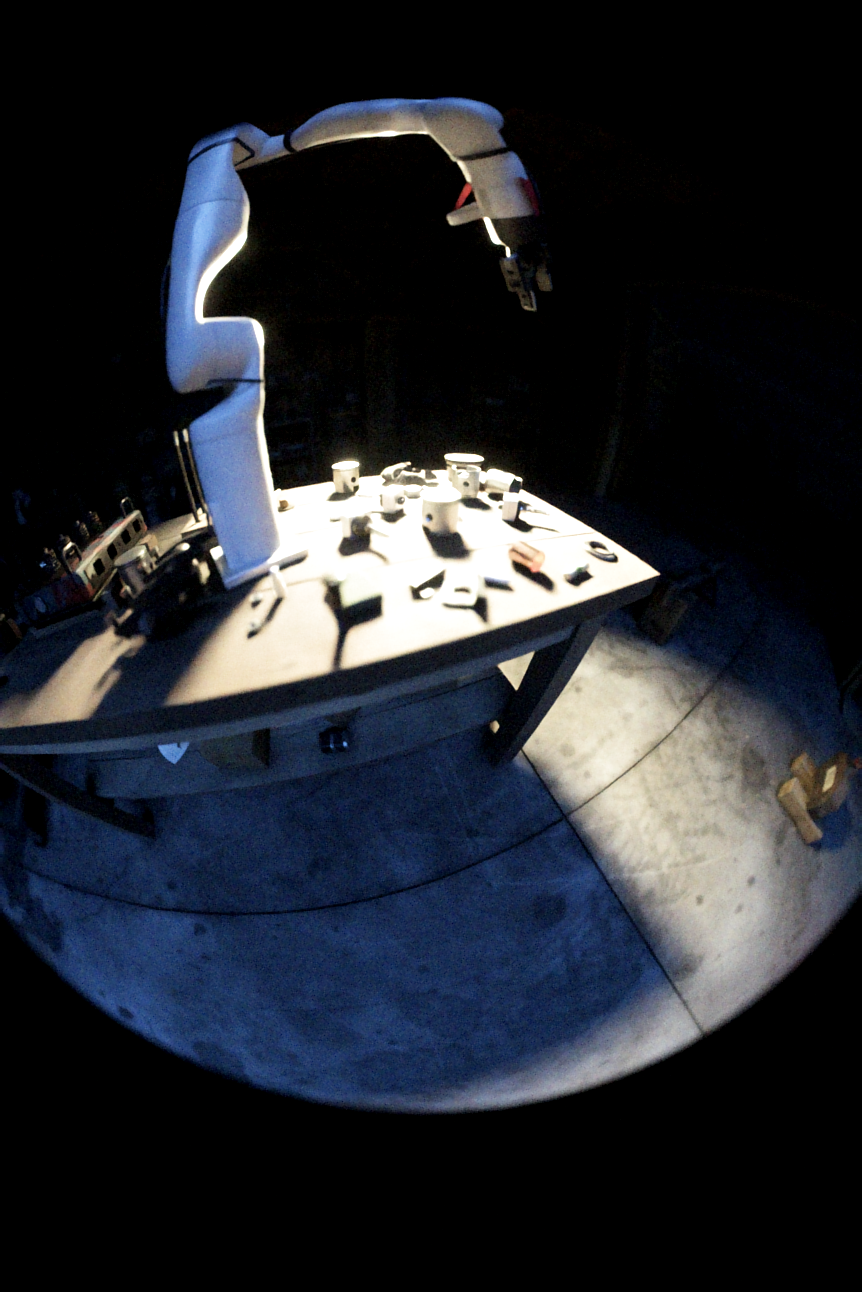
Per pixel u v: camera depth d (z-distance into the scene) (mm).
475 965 354
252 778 566
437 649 274
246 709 232
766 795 523
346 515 403
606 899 463
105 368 1277
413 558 387
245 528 323
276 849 621
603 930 375
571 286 1993
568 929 410
